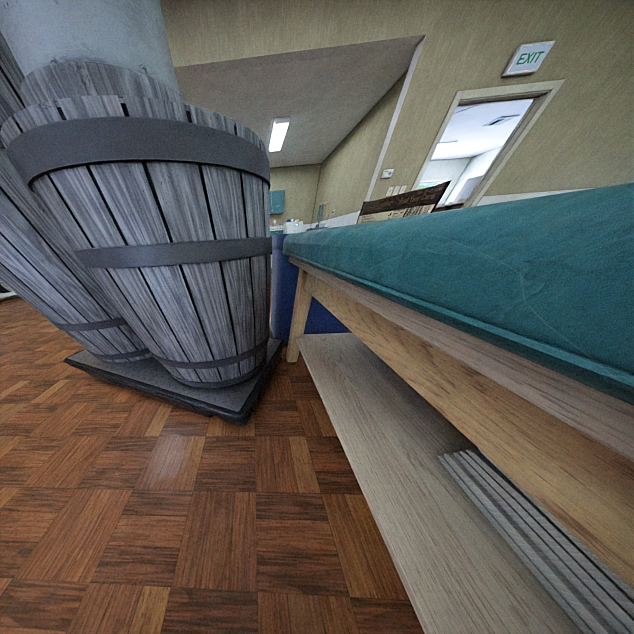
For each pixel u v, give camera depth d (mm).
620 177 2408
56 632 272
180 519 375
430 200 291
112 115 152
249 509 383
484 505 239
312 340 661
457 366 133
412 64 1855
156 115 157
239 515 375
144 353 656
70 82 160
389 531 230
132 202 192
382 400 409
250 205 244
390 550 221
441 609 181
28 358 994
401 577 205
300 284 521
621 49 1736
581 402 59
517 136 2160
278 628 264
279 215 5845
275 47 1760
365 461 302
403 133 2155
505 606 181
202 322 321
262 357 539
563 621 172
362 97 2628
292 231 5753
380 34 1702
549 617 174
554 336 52
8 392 756
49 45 154
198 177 193
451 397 138
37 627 276
